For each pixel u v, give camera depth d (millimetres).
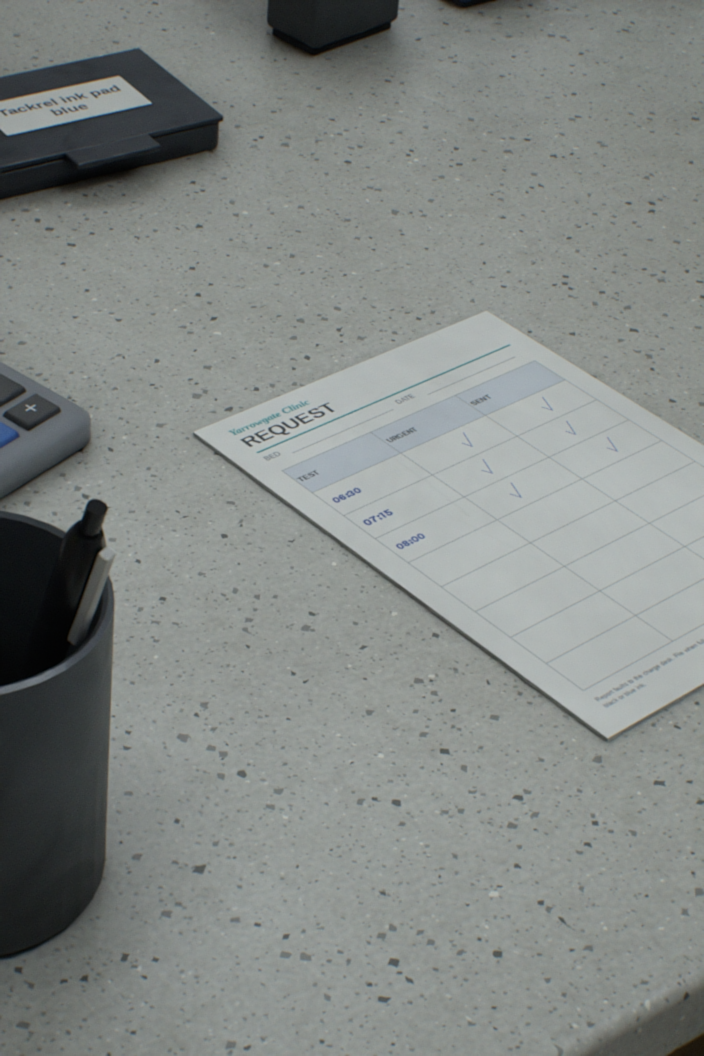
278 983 663
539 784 736
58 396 868
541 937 684
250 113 1087
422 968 671
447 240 1005
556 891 699
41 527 661
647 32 1186
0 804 627
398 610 801
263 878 696
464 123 1093
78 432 856
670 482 869
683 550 836
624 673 779
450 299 966
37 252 975
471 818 722
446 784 733
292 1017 654
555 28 1182
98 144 1019
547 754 747
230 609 796
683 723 764
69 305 944
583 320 960
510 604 805
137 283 961
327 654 780
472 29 1175
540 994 666
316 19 1125
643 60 1159
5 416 854
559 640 791
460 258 993
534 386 915
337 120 1087
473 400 904
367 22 1150
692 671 782
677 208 1041
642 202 1043
